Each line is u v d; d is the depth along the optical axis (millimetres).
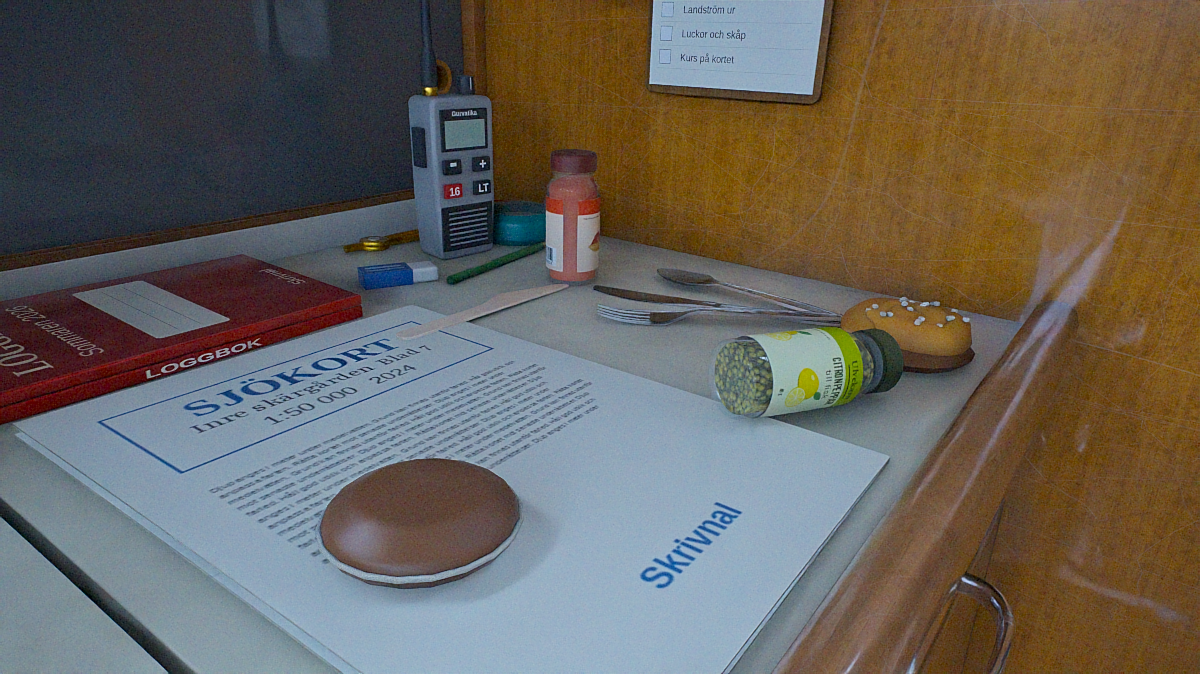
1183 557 543
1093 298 530
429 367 449
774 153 635
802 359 388
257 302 509
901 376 465
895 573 263
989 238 557
